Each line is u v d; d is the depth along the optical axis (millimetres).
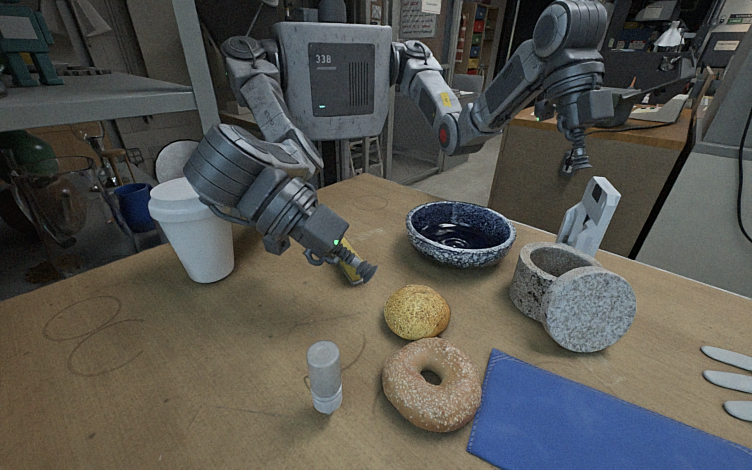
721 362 327
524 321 372
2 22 496
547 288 348
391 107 2493
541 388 296
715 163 1111
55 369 309
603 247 1439
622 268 466
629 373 314
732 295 418
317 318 372
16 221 642
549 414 274
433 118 776
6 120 379
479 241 505
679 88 1839
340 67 783
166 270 447
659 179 1224
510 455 247
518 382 301
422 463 243
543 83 436
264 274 442
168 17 2142
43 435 257
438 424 251
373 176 786
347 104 831
